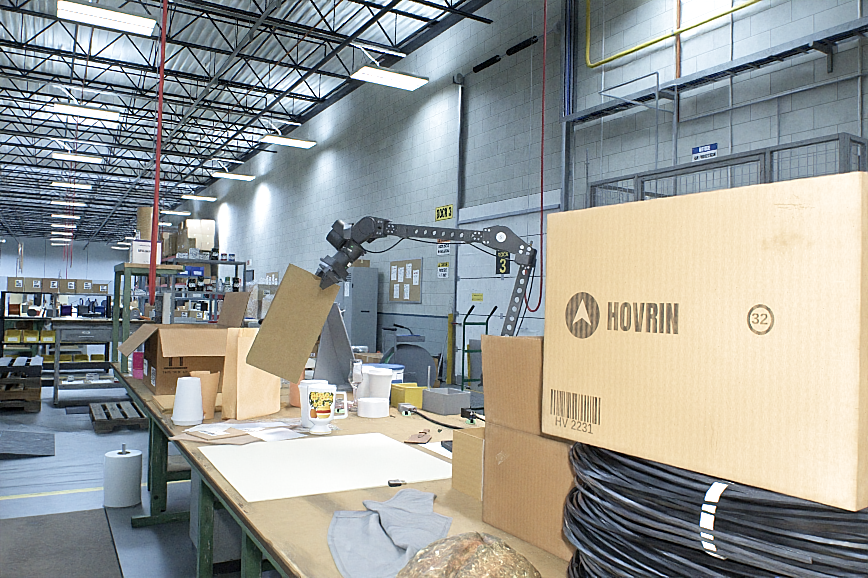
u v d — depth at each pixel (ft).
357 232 6.305
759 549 1.730
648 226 2.162
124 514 12.112
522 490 3.351
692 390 2.002
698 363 1.987
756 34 19.970
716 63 21.184
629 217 2.230
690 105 22.021
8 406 21.839
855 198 1.631
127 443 17.953
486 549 2.436
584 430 2.364
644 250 2.172
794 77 18.884
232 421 6.248
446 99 35.821
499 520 3.496
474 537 2.536
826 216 1.688
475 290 32.293
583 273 2.395
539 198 28.335
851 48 17.500
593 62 26.099
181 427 5.978
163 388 7.830
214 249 27.312
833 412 1.656
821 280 1.693
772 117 19.448
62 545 10.438
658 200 2.132
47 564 9.671
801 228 1.741
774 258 1.799
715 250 1.951
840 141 11.060
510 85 30.828
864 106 17.177
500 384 3.496
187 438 5.451
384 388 7.458
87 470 15.043
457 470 4.243
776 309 1.790
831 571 1.631
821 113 18.173
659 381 2.104
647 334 2.149
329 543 3.206
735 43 20.596
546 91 28.551
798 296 1.741
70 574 9.361
